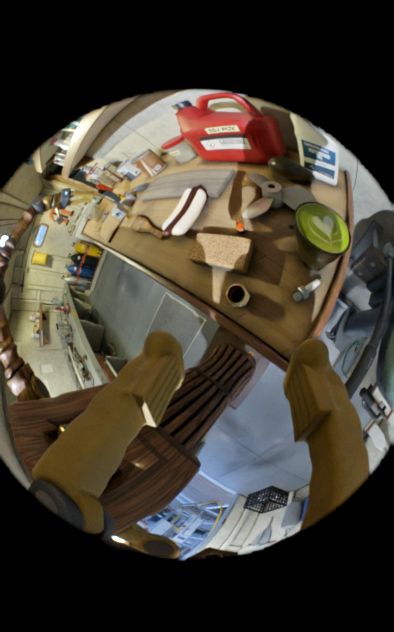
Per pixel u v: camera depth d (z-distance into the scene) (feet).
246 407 3.561
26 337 4.284
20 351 3.464
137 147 1.071
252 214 0.657
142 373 0.179
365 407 0.378
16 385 0.461
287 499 1.646
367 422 1.180
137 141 0.889
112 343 6.833
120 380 0.176
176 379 0.243
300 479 2.040
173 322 4.838
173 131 0.672
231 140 0.456
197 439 1.072
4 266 0.388
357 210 0.426
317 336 0.545
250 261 0.772
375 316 0.669
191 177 0.921
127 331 6.135
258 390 3.432
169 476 0.572
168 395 0.210
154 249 1.166
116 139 0.723
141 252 1.257
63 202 0.725
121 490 0.345
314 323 0.593
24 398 0.500
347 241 0.274
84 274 7.299
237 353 2.988
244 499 2.789
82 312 7.881
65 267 6.116
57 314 7.553
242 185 0.752
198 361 4.359
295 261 0.636
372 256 0.483
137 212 1.371
